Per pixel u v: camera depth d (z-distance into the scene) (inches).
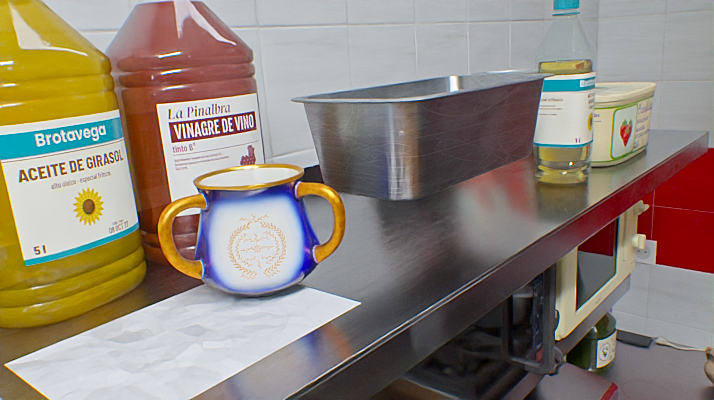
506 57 57.80
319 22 38.48
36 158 19.45
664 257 76.02
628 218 50.69
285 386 15.86
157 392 15.99
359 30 41.45
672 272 75.81
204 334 19.18
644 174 37.10
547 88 33.77
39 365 17.91
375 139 21.78
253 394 15.59
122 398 15.82
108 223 21.83
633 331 81.13
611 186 34.06
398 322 19.09
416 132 21.22
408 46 45.86
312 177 39.37
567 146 33.95
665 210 74.56
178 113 23.97
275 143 36.91
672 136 48.39
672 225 74.43
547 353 36.14
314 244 21.61
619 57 73.77
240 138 25.84
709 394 66.03
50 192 19.90
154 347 18.54
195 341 18.74
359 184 23.19
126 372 17.14
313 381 16.03
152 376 16.82
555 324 38.66
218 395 15.66
